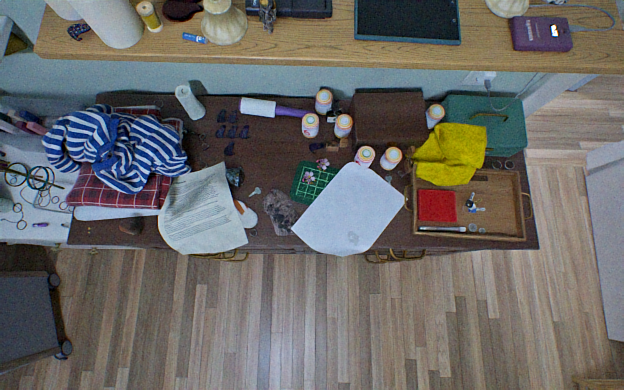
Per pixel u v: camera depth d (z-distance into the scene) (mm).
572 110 2020
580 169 1921
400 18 570
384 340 1649
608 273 1702
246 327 1644
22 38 810
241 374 1589
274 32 566
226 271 1711
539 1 601
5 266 1683
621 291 1625
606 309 1696
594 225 1809
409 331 1663
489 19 587
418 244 919
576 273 1764
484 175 969
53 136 756
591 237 1819
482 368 1629
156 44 553
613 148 1769
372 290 1709
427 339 1656
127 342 1610
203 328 1637
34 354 1374
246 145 979
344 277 1722
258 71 935
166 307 1657
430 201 928
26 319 1401
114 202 850
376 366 1617
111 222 908
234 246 902
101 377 1567
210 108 1007
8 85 1019
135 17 530
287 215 902
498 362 1639
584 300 1729
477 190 959
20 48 807
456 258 1765
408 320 1677
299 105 1019
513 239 901
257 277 1708
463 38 575
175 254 1725
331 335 1647
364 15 569
